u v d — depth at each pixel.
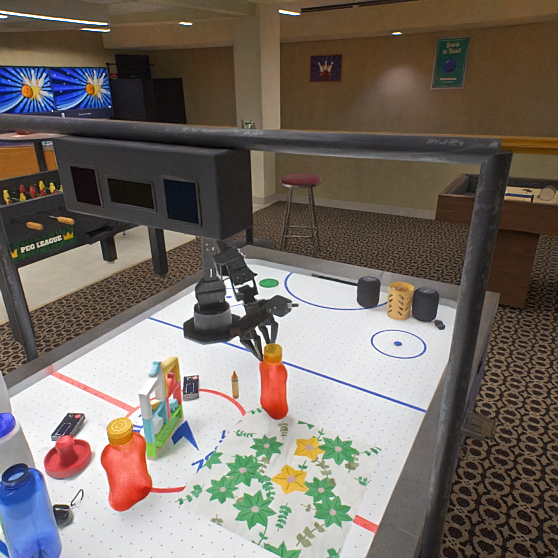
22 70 10.346
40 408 1.199
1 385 1.078
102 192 0.863
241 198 0.773
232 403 1.192
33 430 1.125
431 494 0.752
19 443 0.853
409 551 0.794
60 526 0.887
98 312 3.285
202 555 0.825
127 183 0.817
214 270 1.444
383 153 0.594
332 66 10.766
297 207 5.791
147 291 3.588
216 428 1.111
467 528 1.696
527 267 3.022
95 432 1.112
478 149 0.535
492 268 3.137
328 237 4.690
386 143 0.588
